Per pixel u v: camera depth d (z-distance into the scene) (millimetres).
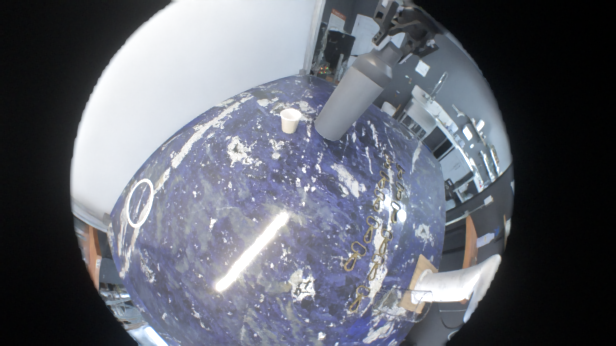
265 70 511
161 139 329
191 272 199
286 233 271
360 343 142
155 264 178
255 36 305
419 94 1385
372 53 115
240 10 144
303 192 317
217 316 162
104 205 138
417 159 467
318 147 388
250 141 370
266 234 265
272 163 344
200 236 241
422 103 1447
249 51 359
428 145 1939
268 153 357
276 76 598
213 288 195
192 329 121
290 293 214
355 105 195
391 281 232
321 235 276
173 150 330
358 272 243
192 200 273
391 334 139
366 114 543
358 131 459
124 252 147
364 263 253
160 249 201
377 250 268
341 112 217
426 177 424
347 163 375
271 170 334
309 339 158
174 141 347
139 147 252
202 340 110
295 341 154
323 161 366
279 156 356
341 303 207
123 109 118
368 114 548
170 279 175
